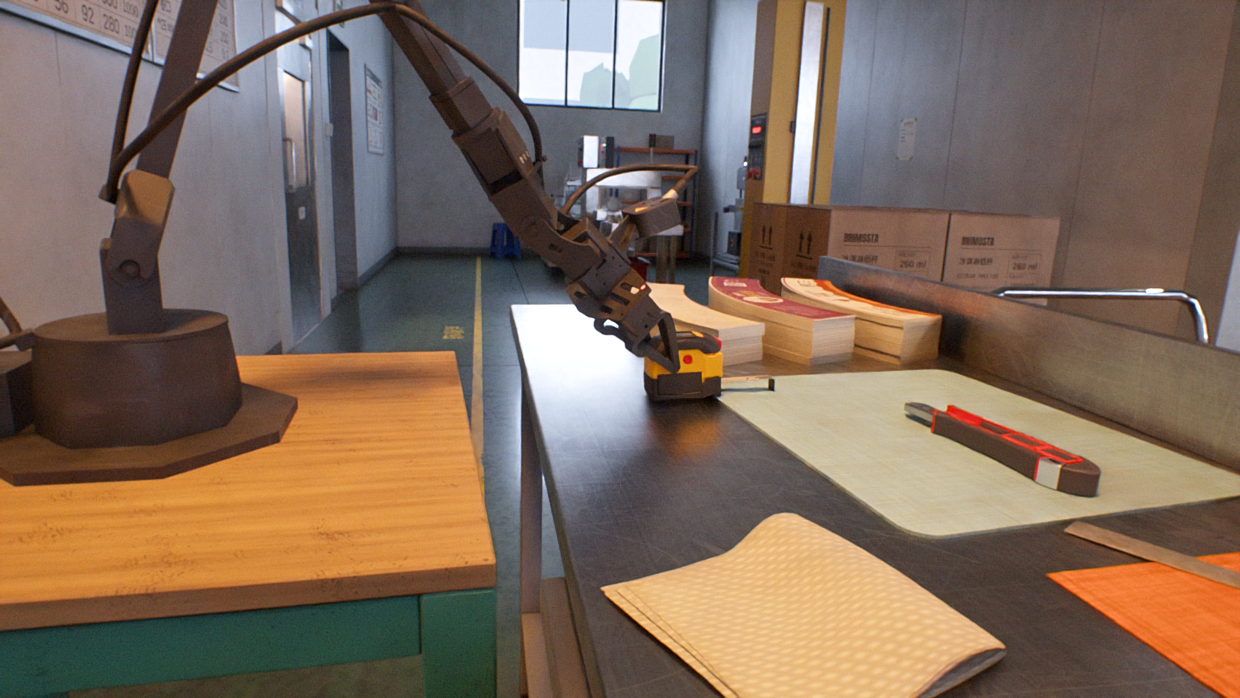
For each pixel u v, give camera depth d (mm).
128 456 466
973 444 646
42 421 489
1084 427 723
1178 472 607
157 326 494
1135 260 3426
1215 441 644
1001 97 4321
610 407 749
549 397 777
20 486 435
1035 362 864
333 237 5595
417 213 9810
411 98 9472
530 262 9336
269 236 3878
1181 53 3164
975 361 972
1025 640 375
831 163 4033
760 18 4010
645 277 5435
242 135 3426
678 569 425
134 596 333
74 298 1980
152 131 430
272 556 369
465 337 4815
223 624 348
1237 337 3047
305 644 361
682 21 9839
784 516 456
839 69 3922
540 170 701
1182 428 676
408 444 532
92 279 2076
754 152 4123
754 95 4114
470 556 377
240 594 345
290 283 4359
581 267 688
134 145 443
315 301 5026
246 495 438
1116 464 623
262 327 3748
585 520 497
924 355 1005
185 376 498
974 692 334
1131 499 549
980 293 963
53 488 435
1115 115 3523
